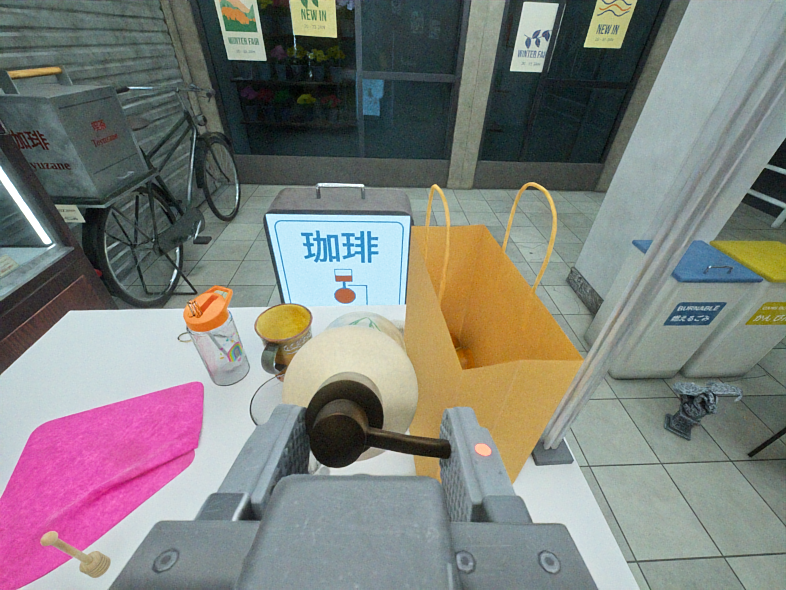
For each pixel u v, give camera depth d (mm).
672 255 310
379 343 161
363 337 161
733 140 245
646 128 1638
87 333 696
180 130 2781
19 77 1165
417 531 52
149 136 2419
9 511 437
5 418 541
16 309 1039
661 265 311
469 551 70
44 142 1202
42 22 1634
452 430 118
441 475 137
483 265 458
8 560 398
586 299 2093
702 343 1576
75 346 667
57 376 609
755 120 236
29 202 1102
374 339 161
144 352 662
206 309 548
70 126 1211
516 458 356
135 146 1537
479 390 271
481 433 115
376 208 996
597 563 419
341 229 1014
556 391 284
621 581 406
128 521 435
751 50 1200
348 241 1040
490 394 279
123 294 1624
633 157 1721
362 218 995
